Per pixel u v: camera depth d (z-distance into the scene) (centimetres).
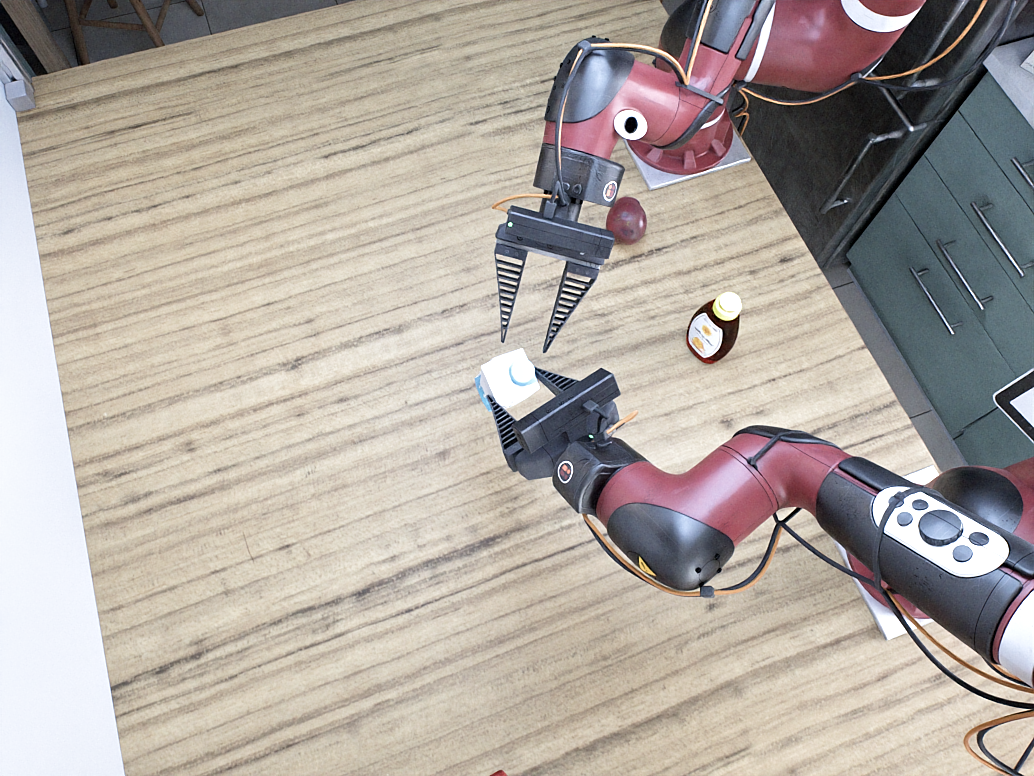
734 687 113.6
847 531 68.3
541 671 113.6
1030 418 84.6
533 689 112.7
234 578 117.3
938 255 195.8
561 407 84.4
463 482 124.2
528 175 147.7
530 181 147.2
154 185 144.2
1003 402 86.6
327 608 116.1
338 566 118.5
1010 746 111.7
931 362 210.4
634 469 80.6
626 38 162.0
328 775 107.5
